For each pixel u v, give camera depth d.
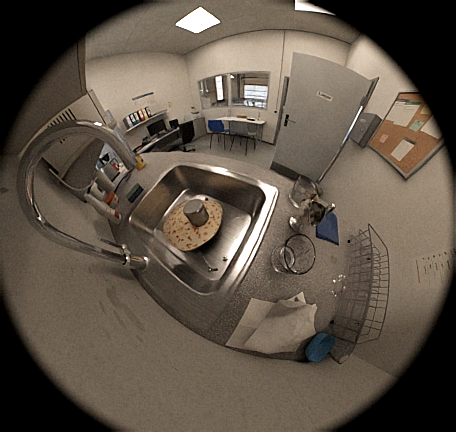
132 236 0.285
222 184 0.419
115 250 0.241
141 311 0.125
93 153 0.130
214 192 0.495
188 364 0.054
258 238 0.258
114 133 0.051
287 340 0.093
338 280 0.166
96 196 0.360
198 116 2.067
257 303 0.191
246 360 0.093
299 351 0.084
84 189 0.144
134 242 0.274
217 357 0.093
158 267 0.238
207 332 0.160
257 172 0.371
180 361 0.055
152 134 1.460
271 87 0.737
